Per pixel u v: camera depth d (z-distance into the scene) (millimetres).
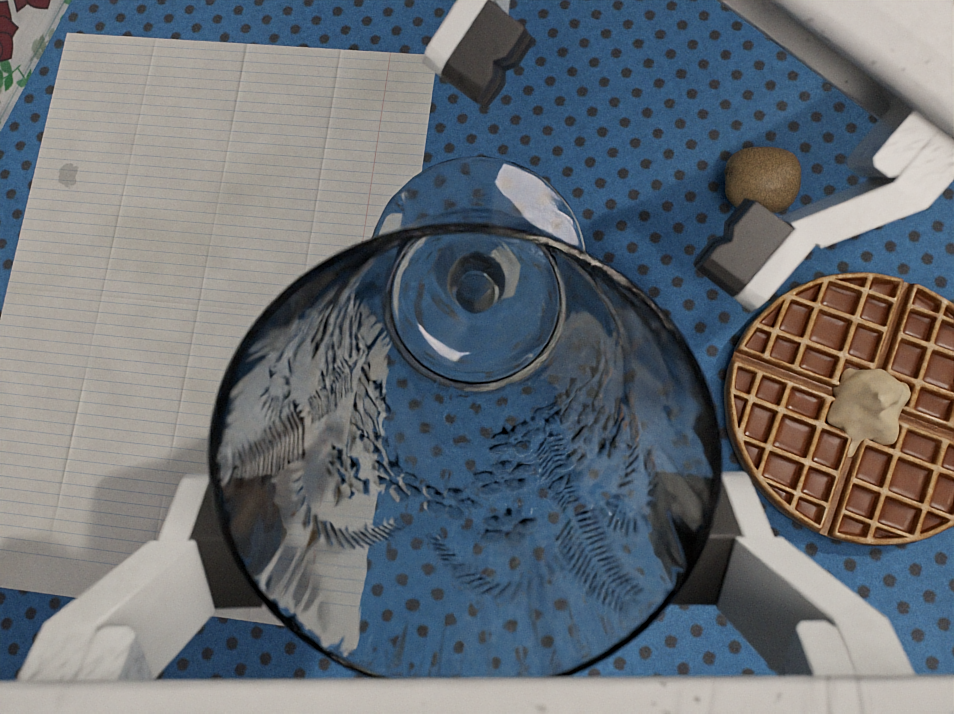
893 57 144
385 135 610
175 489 568
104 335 596
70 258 610
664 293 569
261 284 594
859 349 538
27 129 636
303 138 615
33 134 635
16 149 633
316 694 102
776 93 592
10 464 582
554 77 609
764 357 537
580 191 589
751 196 544
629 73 604
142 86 635
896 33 142
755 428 533
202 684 103
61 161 628
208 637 546
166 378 585
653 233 578
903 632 512
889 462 519
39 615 558
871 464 523
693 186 583
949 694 101
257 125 620
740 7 173
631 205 584
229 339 587
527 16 621
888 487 519
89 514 570
